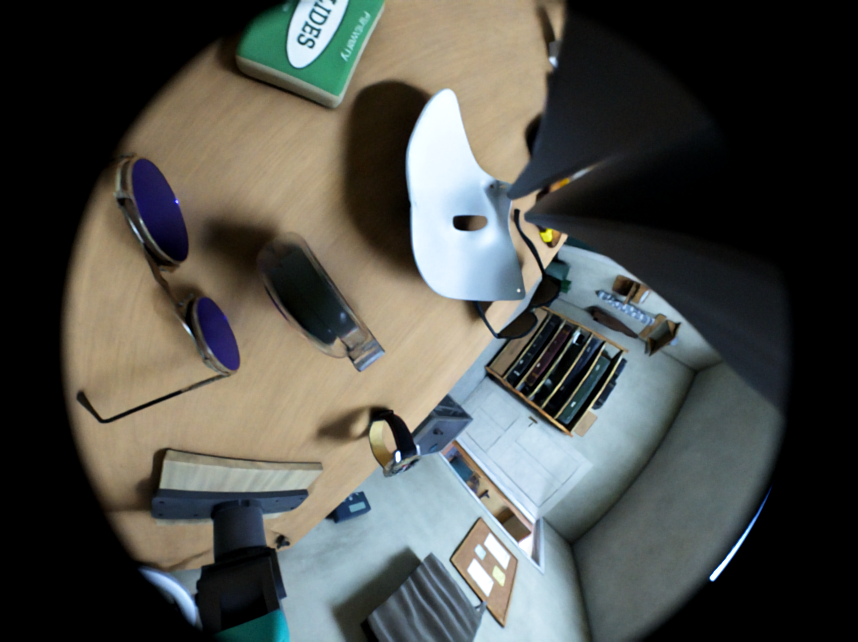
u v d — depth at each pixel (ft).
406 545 2.176
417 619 1.036
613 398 6.109
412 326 0.648
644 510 2.938
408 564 1.867
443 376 0.970
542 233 0.806
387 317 0.564
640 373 5.733
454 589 1.532
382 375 0.686
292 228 0.294
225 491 0.405
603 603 1.583
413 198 0.301
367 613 1.004
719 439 1.942
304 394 0.513
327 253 0.366
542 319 7.938
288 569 1.022
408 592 1.313
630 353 6.267
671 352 4.949
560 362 7.421
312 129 0.209
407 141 0.312
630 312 5.368
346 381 0.594
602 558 2.819
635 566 1.802
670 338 4.211
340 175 0.289
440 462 5.361
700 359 3.762
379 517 2.417
